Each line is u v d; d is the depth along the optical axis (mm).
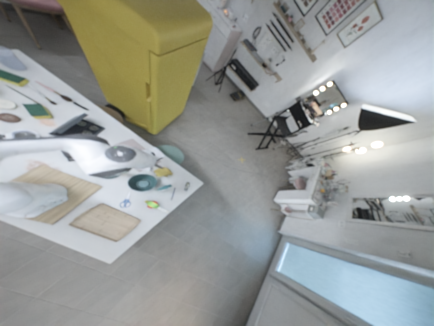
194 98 2316
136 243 1347
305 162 2974
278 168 3062
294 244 2186
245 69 2639
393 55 1741
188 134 2041
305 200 2083
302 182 2581
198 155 2029
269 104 3037
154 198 908
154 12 694
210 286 1595
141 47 762
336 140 2971
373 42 1734
